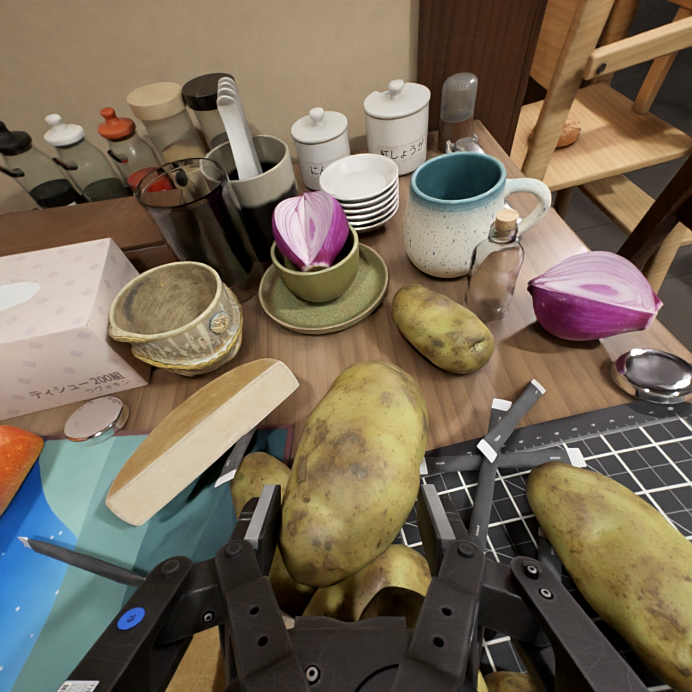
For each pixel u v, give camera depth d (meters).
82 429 0.339
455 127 0.524
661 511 0.254
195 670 0.167
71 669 0.250
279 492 0.178
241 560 0.133
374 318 0.387
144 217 0.438
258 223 0.422
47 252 0.378
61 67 0.508
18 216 0.466
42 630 0.265
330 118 0.515
